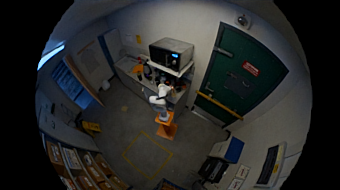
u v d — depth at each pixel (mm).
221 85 1249
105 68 2435
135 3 769
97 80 2345
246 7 245
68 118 1413
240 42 642
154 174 1436
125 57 2104
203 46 955
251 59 679
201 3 515
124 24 1280
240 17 387
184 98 1737
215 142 1846
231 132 1853
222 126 1991
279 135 399
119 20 1224
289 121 301
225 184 730
